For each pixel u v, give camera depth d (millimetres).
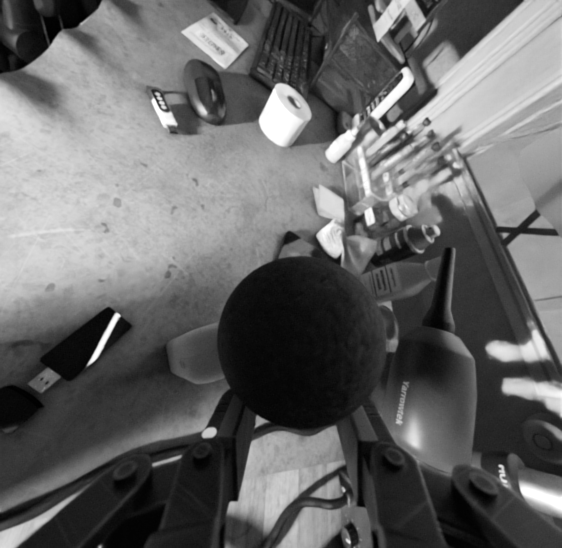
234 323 67
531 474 157
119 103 272
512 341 417
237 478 69
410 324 593
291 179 404
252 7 566
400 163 774
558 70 459
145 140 273
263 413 65
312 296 61
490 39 570
